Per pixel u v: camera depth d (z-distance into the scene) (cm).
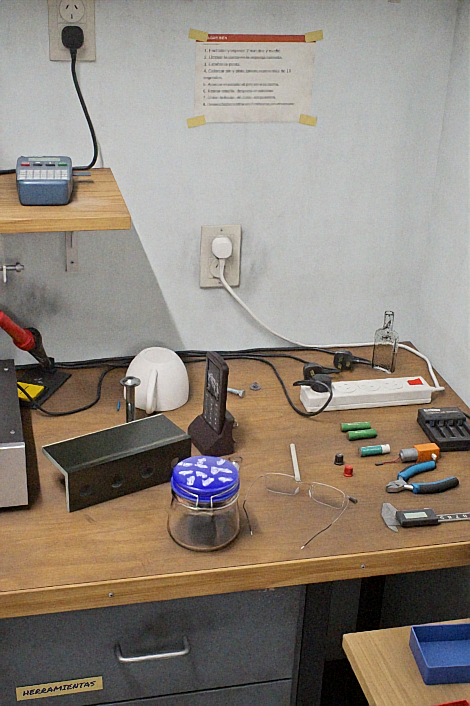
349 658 138.5
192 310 191.7
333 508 150.4
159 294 188.7
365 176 187.7
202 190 181.8
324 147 183.5
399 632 141.4
